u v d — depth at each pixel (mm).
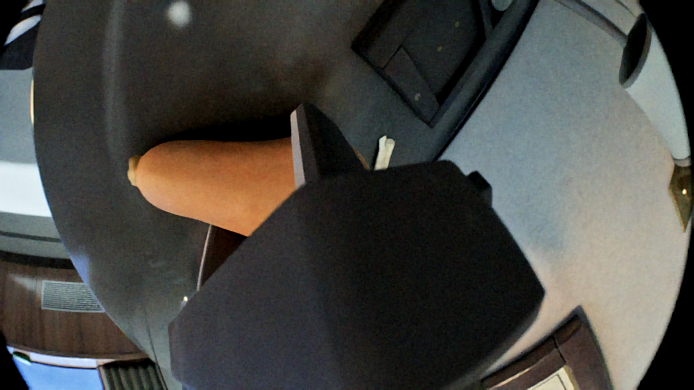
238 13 56
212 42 59
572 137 129
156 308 149
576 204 127
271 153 79
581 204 122
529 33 146
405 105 155
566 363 72
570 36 94
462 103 211
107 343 447
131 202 77
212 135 88
